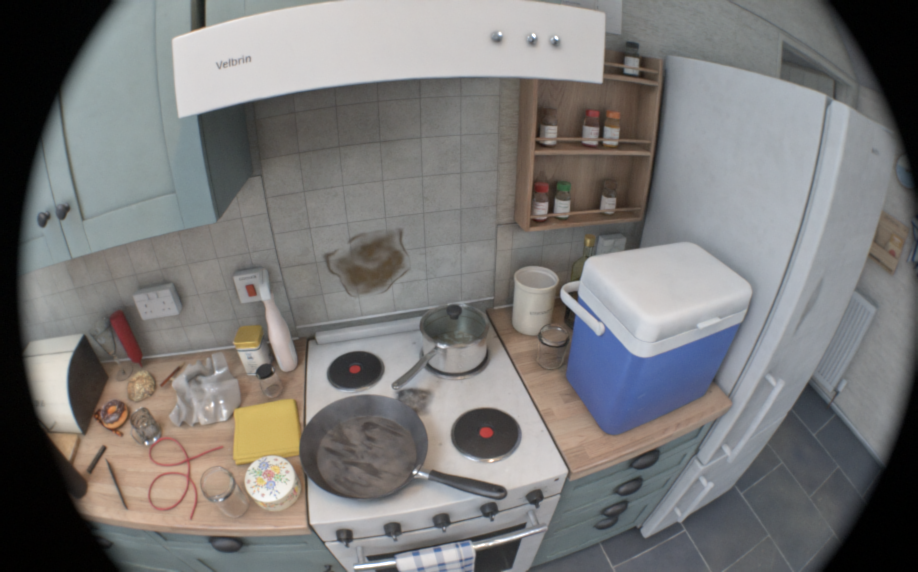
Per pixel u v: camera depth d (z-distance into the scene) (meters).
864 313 1.501
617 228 1.259
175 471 0.687
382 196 0.998
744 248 0.846
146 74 0.434
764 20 0.974
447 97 0.912
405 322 1.174
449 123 0.948
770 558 1.118
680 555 1.271
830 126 0.519
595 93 1.002
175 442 0.758
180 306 0.955
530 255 1.218
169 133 0.499
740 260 0.865
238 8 0.438
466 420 0.901
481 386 1.004
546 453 0.827
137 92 0.443
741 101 0.748
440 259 1.140
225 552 0.646
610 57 0.953
